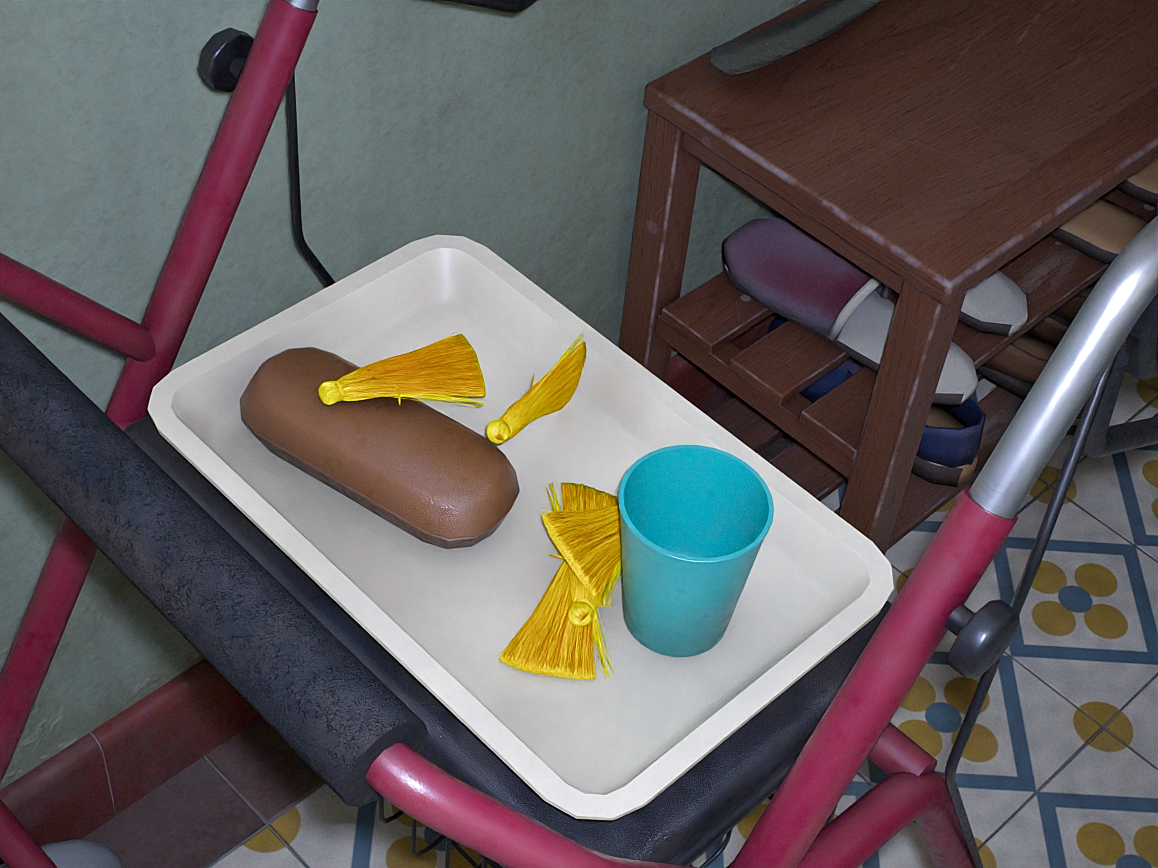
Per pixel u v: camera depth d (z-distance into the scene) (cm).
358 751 59.6
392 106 119.3
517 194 135.5
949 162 131.9
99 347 112.4
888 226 126.2
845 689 74.8
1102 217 160.1
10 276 87.8
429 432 90.8
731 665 86.9
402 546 90.5
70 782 135.2
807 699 86.3
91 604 127.0
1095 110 137.9
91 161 103.1
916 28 143.8
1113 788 151.5
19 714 108.2
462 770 82.5
